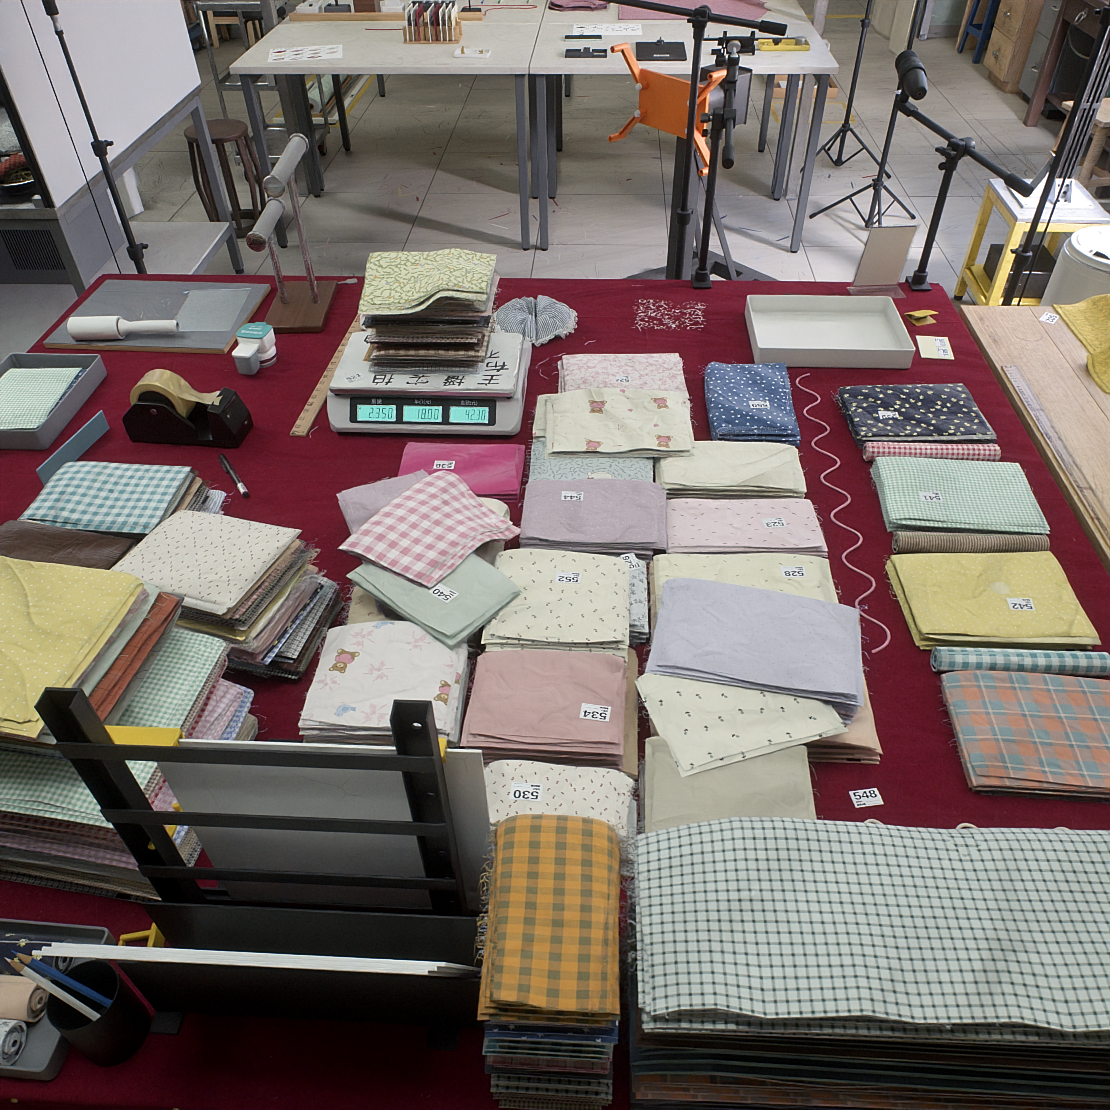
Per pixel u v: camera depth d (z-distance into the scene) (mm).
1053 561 1337
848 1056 710
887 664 1234
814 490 1518
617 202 4430
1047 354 1840
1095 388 1743
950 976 685
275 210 1913
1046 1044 681
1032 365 1809
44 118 2455
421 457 1570
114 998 829
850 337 1889
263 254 4042
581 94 5759
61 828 921
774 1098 794
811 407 1704
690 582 1238
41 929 959
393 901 971
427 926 870
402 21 4066
